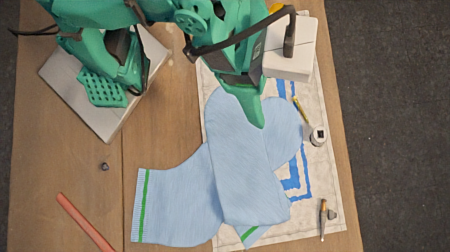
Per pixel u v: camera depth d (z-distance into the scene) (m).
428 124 1.421
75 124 0.518
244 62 0.271
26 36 0.550
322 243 0.474
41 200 0.495
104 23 0.259
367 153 1.401
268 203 0.467
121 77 0.411
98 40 0.349
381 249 1.322
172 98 0.523
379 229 1.338
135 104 0.516
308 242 0.475
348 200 0.485
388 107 1.440
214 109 0.511
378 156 1.398
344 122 1.431
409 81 1.463
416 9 1.533
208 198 0.484
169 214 0.480
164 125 0.515
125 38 0.397
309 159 0.495
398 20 1.524
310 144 0.499
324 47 0.535
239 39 0.204
